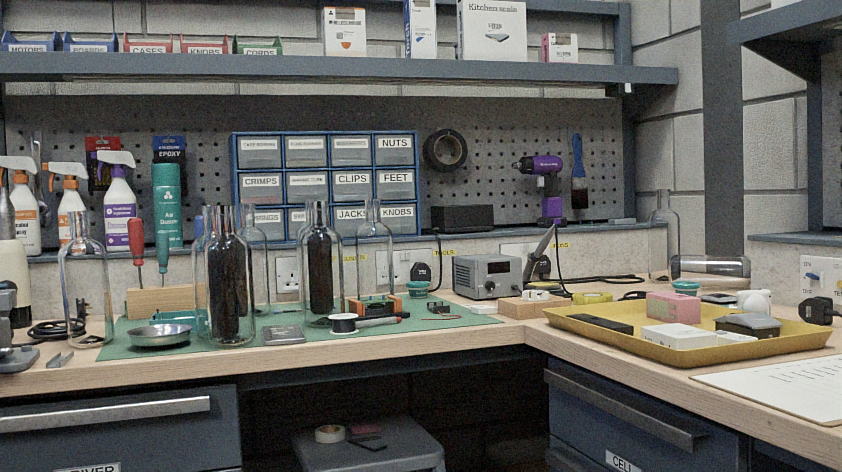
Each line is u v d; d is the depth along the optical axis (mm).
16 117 1677
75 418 1108
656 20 2104
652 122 2152
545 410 2230
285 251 1737
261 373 1256
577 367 1254
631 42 2229
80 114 1723
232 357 1180
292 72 1670
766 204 1740
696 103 1962
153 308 1539
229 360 1179
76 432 1140
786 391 834
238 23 1880
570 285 1854
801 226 1642
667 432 957
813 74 1523
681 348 1014
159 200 1654
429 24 1817
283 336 1249
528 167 1988
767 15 1363
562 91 2197
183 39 1841
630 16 2212
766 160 1734
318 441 1465
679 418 980
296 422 1978
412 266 1830
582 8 2160
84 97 1724
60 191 1716
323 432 1467
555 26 2181
